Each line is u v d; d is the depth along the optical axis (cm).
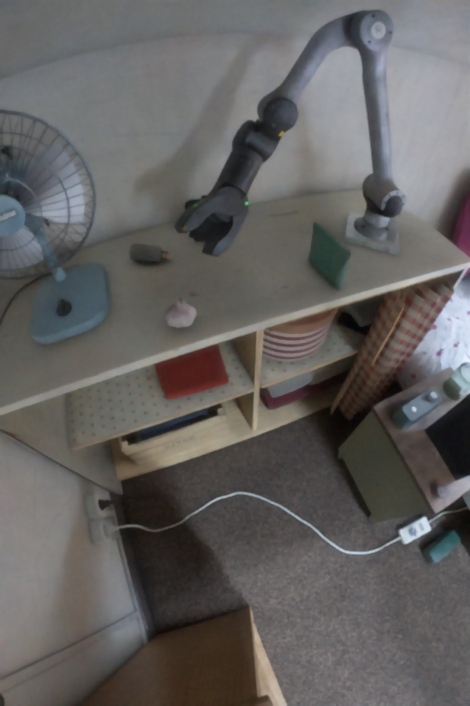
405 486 70.6
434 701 56.5
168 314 51.1
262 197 80.3
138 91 48.4
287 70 52.6
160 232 73.7
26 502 52.9
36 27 27.1
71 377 48.7
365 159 78.2
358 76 56.4
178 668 45.1
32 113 43.7
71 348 52.5
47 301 54.8
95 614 56.6
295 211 76.8
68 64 39.3
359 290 57.1
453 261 62.9
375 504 89.8
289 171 75.7
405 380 107.9
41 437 65.5
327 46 33.8
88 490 86.4
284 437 121.8
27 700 26.1
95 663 45.7
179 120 56.3
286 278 59.9
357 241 65.7
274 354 91.0
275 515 103.6
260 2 33.7
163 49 42.9
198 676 39.2
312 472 112.2
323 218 74.3
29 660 31.4
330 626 78.2
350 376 100.4
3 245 40.4
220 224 55.9
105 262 67.8
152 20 34.4
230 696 29.5
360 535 96.0
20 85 38.6
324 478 110.4
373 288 57.4
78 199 40.0
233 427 121.7
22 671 28.1
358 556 91.6
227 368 92.1
